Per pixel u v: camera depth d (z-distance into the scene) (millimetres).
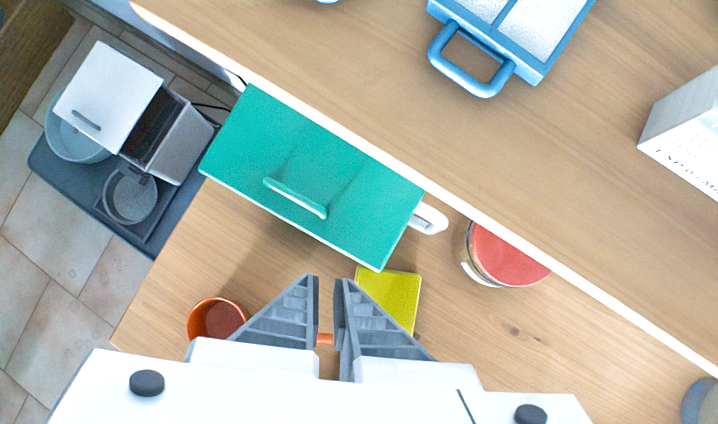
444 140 226
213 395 89
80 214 1429
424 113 227
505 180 225
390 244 462
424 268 659
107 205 1374
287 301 157
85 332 1396
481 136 226
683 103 196
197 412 84
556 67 230
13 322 1392
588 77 230
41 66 1463
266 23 229
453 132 226
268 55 228
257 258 656
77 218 1428
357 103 227
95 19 1488
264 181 441
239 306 608
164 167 1257
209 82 1475
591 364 652
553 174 226
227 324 644
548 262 227
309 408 91
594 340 655
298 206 463
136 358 94
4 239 1415
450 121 227
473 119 227
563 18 221
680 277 222
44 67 1470
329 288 654
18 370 1377
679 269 223
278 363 110
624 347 655
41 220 1424
